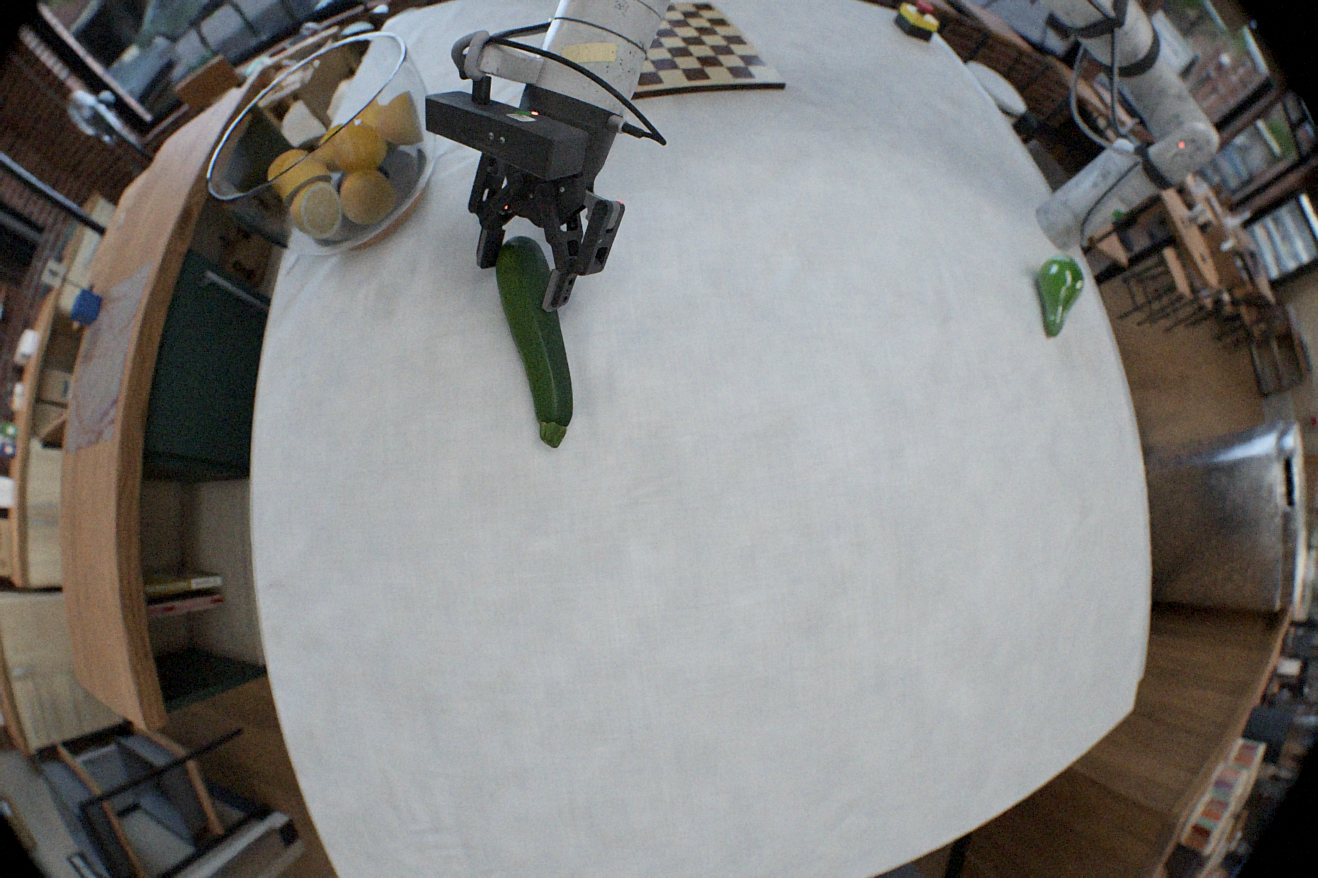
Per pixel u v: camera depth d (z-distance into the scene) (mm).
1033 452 345
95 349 305
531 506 332
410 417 344
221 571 535
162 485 510
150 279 323
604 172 394
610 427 345
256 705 997
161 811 507
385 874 252
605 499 334
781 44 458
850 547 328
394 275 371
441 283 368
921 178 409
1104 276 1218
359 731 289
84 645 221
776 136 411
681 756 295
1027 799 653
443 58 447
